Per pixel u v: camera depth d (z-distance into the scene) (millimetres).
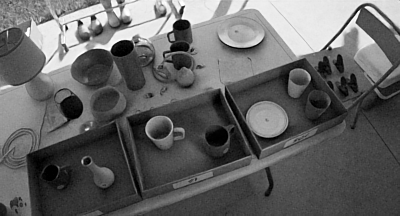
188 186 868
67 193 874
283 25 2330
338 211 1442
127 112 1047
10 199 875
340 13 2383
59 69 1212
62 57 2337
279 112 972
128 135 990
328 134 925
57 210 842
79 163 934
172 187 835
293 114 976
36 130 1034
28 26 2409
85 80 1144
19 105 1114
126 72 1002
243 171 881
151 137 912
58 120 1036
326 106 906
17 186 903
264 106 992
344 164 1595
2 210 807
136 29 2448
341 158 1619
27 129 1040
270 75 1039
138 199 829
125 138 984
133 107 1057
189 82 1056
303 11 2424
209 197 1323
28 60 913
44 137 1012
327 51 1521
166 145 903
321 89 997
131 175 825
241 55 1163
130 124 985
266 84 1060
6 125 1060
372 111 1782
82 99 1101
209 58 1167
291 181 1575
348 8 2420
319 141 920
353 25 2282
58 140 1000
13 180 917
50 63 2310
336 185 1529
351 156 1619
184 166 901
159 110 972
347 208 1444
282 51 1159
